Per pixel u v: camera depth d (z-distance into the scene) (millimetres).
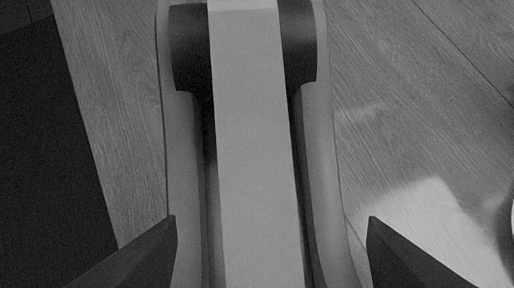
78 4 461
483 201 317
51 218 1260
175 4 140
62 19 451
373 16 419
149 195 341
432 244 304
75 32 440
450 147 341
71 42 433
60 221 1253
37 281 1168
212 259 140
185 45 130
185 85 136
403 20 413
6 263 1200
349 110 366
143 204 337
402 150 343
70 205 1276
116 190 345
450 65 382
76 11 456
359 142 350
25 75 1551
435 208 317
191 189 136
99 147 367
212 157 152
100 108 388
